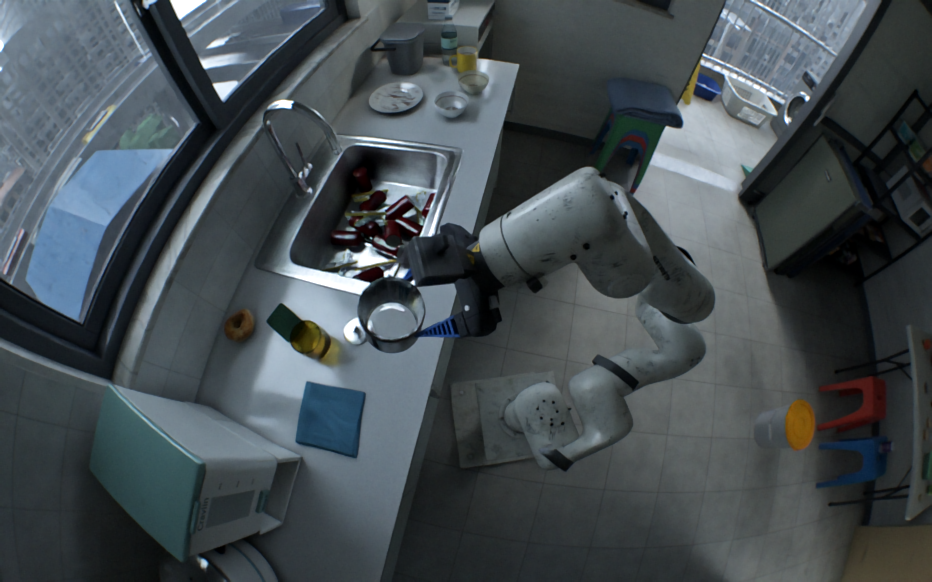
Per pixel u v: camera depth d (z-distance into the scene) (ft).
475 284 1.190
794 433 3.573
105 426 1.075
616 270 1.027
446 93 3.549
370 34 3.729
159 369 1.828
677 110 4.729
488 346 5.315
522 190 6.653
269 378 2.359
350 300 2.659
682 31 4.138
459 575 3.733
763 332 5.324
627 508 4.132
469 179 3.197
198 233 2.109
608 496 4.244
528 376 2.990
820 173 4.194
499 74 4.027
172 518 0.937
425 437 3.843
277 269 2.759
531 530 4.060
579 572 3.698
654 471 4.368
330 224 3.469
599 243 0.952
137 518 0.886
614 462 4.480
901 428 2.963
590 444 1.784
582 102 6.234
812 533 3.239
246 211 2.629
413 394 2.353
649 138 5.288
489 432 2.773
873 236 4.382
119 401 1.154
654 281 1.401
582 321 5.493
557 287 5.756
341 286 2.697
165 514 0.938
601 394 1.870
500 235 1.064
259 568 1.516
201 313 2.272
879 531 2.070
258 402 2.269
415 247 0.996
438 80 3.950
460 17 4.076
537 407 1.919
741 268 5.959
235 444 1.625
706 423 4.649
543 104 6.551
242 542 1.655
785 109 7.421
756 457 4.263
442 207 3.036
